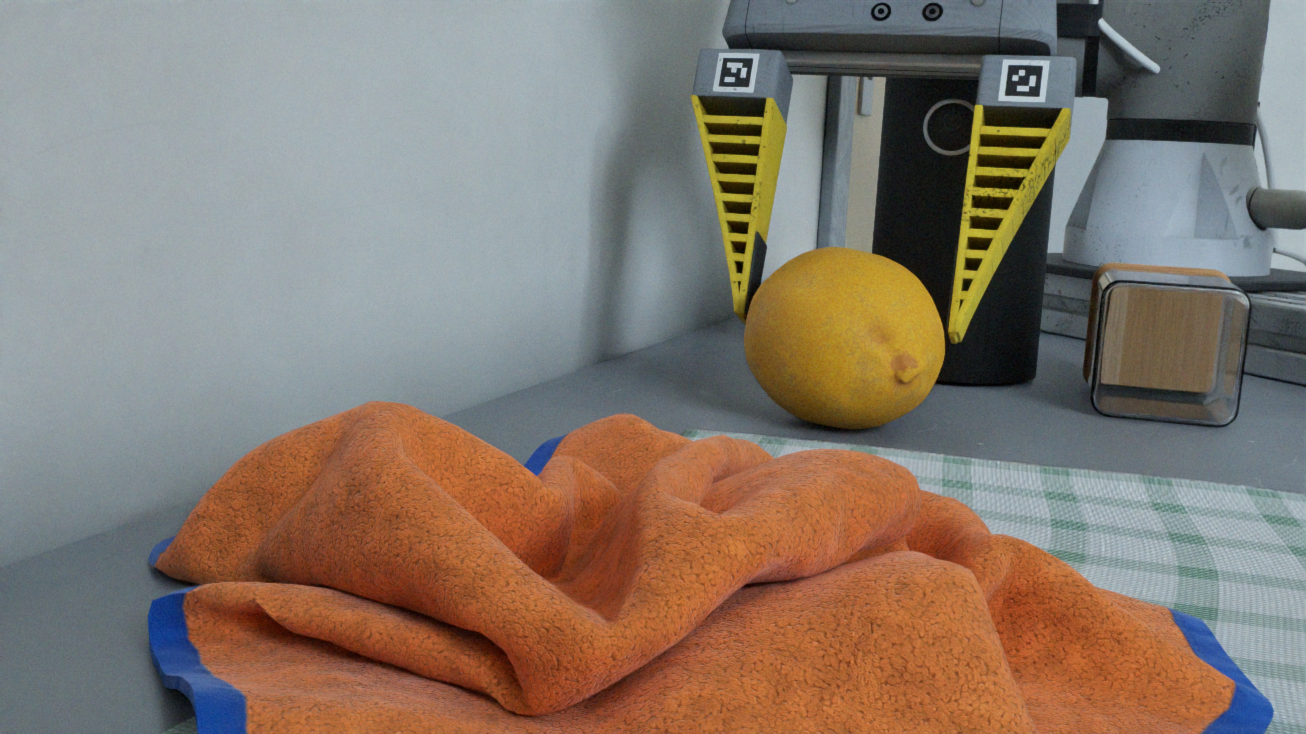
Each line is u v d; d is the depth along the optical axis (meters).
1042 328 0.853
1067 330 0.833
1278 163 2.944
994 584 0.268
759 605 0.249
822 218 1.077
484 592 0.237
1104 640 0.266
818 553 0.259
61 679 0.254
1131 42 0.807
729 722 0.221
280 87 0.412
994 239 0.513
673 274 0.768
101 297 0.351
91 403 0.352
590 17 0.622
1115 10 0.806
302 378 0.439
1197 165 0.800
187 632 0.269
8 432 0.327
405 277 0.493
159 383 0.375
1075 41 0.818
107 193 0.349
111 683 0.253
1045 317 0.850
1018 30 0.520
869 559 0.273
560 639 0.229
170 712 0.242
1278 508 0.426
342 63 0.441
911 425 0.536
